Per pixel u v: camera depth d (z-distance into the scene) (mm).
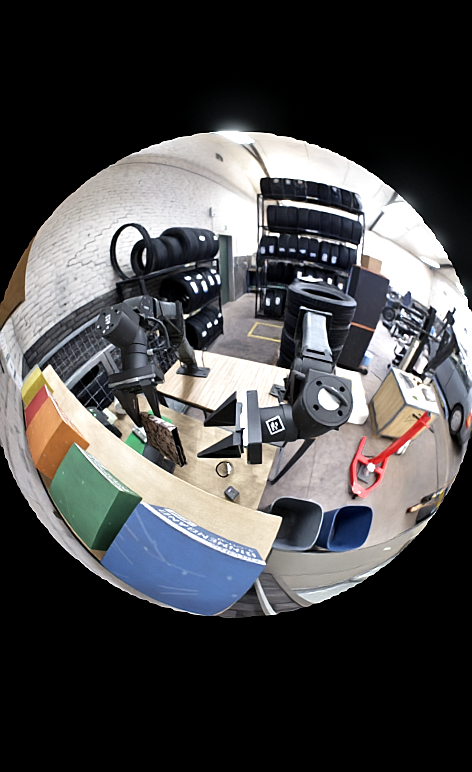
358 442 1528
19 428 124
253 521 141
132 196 910
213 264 3276
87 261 984
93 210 604
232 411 277
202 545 77
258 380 851
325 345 286
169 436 257
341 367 2536
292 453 1543
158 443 296
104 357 799
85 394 934
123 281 1321
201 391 802
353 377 2136
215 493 491
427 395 1053
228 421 295
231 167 1931
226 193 2492
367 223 3231
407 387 1190
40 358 809
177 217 1802
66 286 883
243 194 3150
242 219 3743
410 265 3298
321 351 270
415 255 2674
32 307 556
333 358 1320
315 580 171
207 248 1923
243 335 3322
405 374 1341
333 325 1104
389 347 3119
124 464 186
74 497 90
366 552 191
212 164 1441
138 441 628
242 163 1947
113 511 103
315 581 166
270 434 220
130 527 78
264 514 147
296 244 2470
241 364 950
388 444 1409
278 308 3508
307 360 253
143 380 267
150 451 451
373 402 1769
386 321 4115
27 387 193
